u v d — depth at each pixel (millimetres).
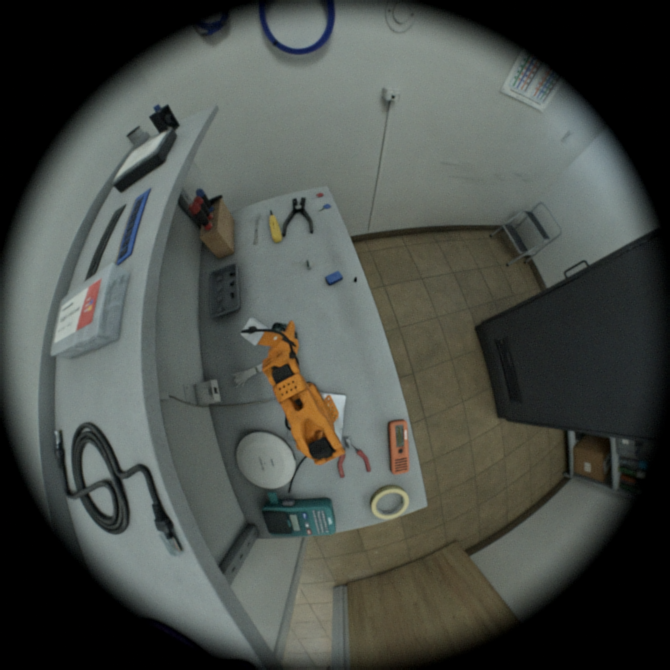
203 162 571
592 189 566
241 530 370
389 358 521
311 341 534
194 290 559
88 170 136
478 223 1493
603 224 595
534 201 1122
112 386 99
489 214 1355
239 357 527
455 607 422
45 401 81
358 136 661
